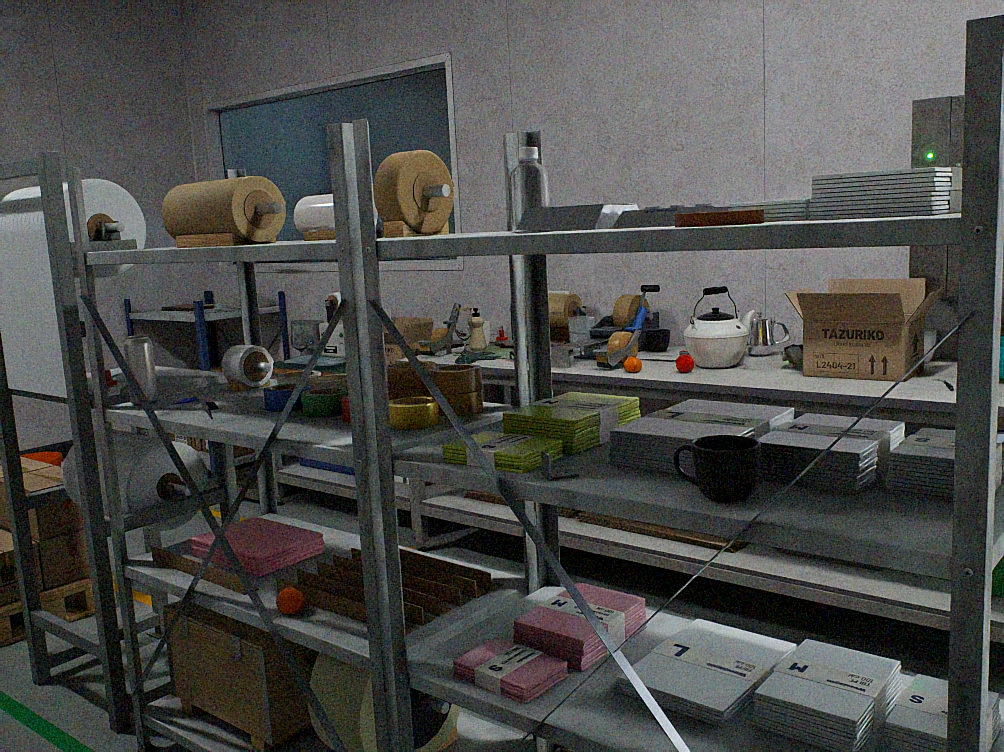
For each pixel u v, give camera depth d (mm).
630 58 3623
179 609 2173
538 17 3862
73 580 3312
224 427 1975
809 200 1322
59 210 2322
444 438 1766
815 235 1096
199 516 4467
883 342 2716
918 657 2720
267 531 2379
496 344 3972
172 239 5486
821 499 1281
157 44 5337
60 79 4927
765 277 3414
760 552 3013
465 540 3930
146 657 2985
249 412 2127
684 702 1496
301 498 4679
